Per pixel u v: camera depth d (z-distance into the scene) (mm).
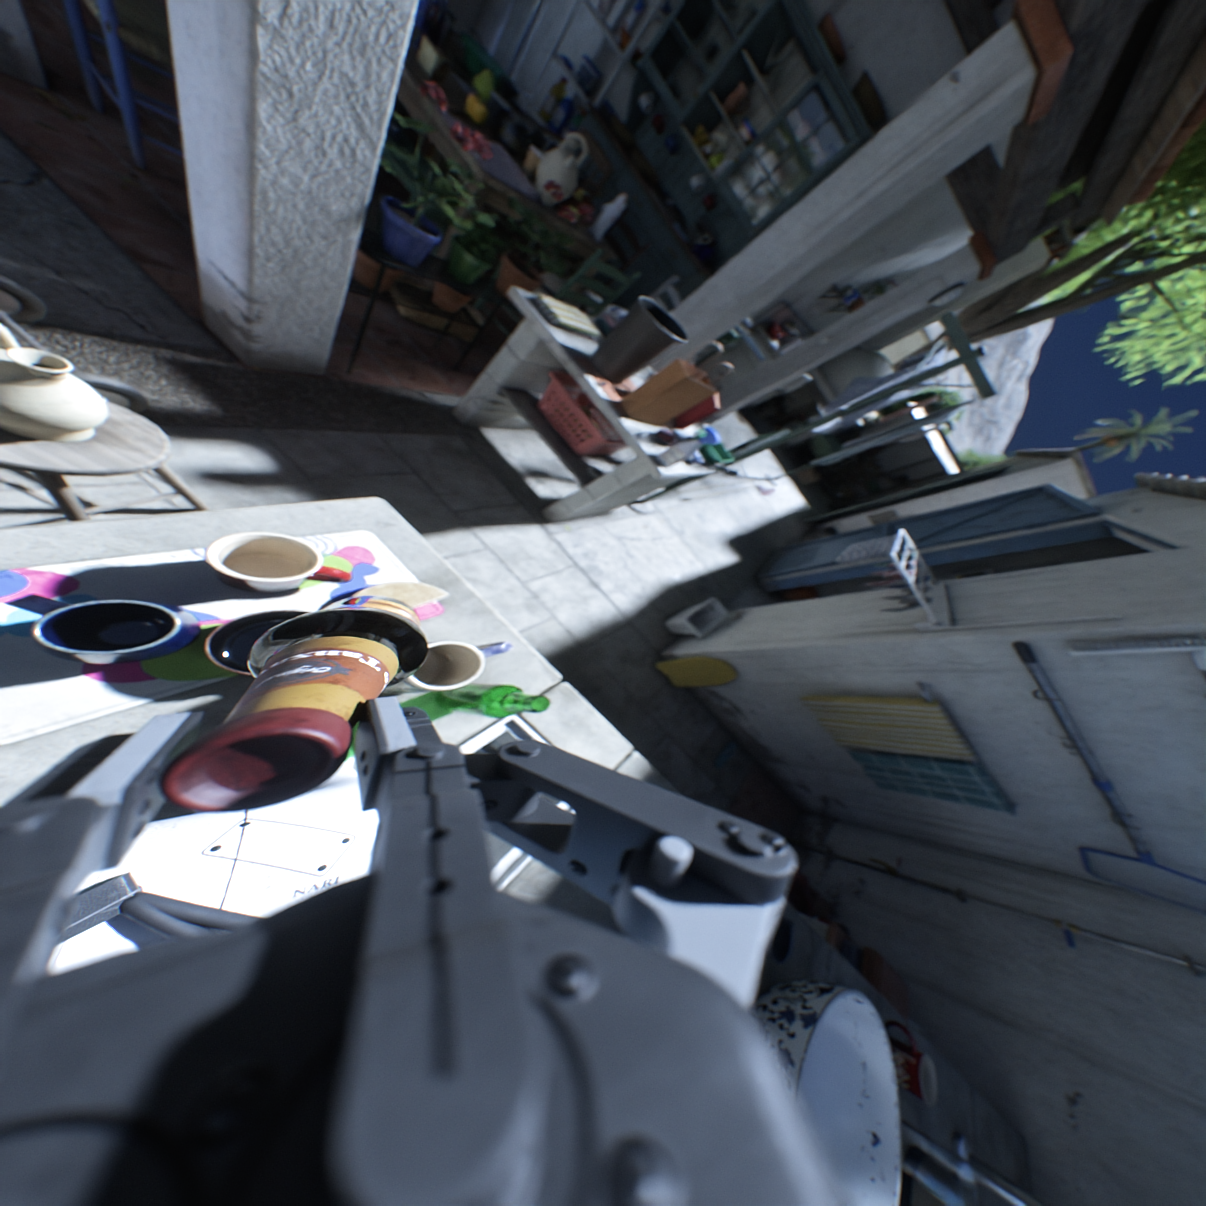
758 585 3392
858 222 1656
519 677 624
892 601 1775
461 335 2083
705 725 2189
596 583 2062
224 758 72
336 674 110
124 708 352
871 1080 624
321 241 1017
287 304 1164
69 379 614
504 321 2455
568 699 668
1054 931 1497
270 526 483
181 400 1183
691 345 2264
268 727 73
